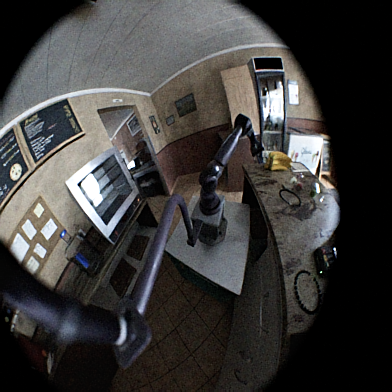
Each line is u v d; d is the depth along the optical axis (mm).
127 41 330
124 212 762
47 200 460
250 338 141
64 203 610
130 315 76
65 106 452
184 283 996
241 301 391
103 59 392
